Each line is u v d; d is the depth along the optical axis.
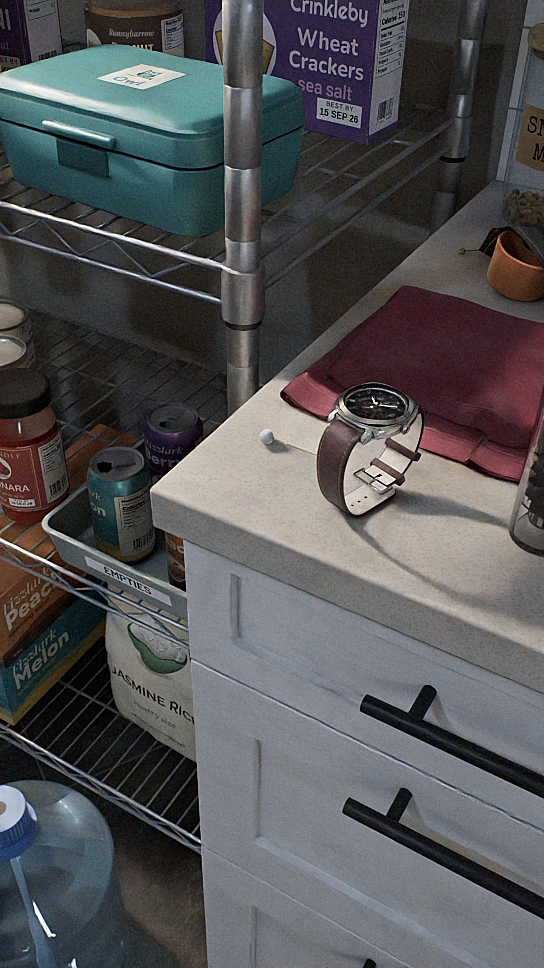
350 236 1.107
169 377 1.408
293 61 0.837
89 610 1.384
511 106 0.918
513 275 0.733
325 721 0.637
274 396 0.635
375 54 0.792
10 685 1.266
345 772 0.660
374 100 0.820
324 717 0.635
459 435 0.599
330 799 0.706
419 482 0.564
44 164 0.709
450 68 0.938
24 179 0.734
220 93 0.669
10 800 0.996
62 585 0.999
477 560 0.510
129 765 1.446
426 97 0.967
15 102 0.690
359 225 1.092
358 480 0.544
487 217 0.890
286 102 0.682
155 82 0.684
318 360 0.652
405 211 1.051
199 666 0.683
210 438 0.595
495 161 0.966
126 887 1.291
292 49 0.831
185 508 0.546
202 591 0.627
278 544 0.520
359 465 0.576
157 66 0.722
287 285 1.196
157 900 1.277
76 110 0.659
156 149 0.633
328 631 0.593
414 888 0.714
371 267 1.115
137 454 0.939
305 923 0.831
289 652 0.628
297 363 0.670
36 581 1.226
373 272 1.118
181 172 0.632
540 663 0.465
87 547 0.927
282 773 0.722
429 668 0.562
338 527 0.529
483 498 0.553
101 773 1.433
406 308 0.709
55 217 0.697
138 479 0.914
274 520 0.533
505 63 0.908
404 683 0.582
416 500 0.550
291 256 1.167
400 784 0.632
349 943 0.808
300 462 0.577
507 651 0.472
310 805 0.727
